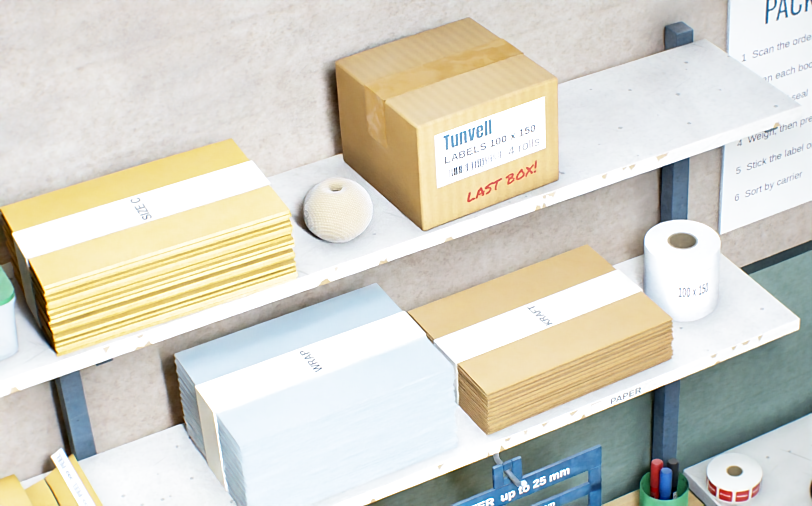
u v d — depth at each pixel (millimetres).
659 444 2994
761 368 3098
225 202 2101
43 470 2462
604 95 2450
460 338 2468
